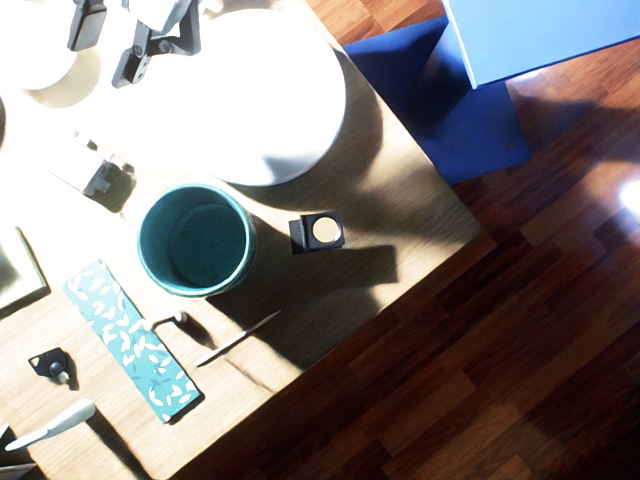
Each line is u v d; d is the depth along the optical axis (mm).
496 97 1365
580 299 1341
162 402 557
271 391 567
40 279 563
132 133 586
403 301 1327
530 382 1320
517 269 1342
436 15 1392
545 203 1359
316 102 556
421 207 589
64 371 555
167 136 587
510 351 1325
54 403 560
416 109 1277
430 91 1144
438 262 584
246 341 571
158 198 474
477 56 649
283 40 561
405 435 1300
